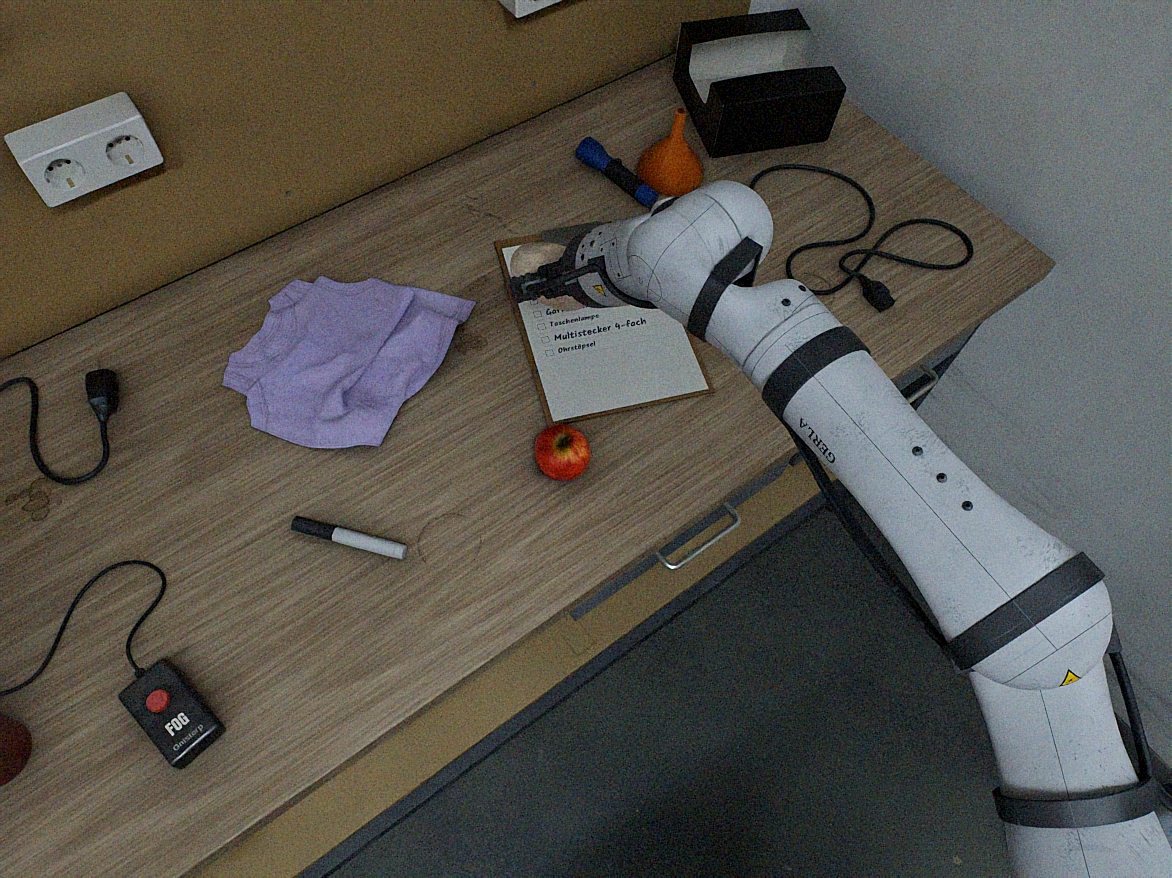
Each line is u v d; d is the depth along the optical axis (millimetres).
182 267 1141
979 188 1364
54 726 858
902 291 1197
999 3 1185
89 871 796
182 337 1104
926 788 1699
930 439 503
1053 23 1139
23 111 874
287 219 1191
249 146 1068
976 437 1657
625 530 994
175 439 1028
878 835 1651
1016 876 504
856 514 1998
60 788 830
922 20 1296
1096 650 453
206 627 916
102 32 864
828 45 1466
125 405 1049
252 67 992
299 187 1163
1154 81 1074
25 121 882
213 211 1106
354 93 1106
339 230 1208
